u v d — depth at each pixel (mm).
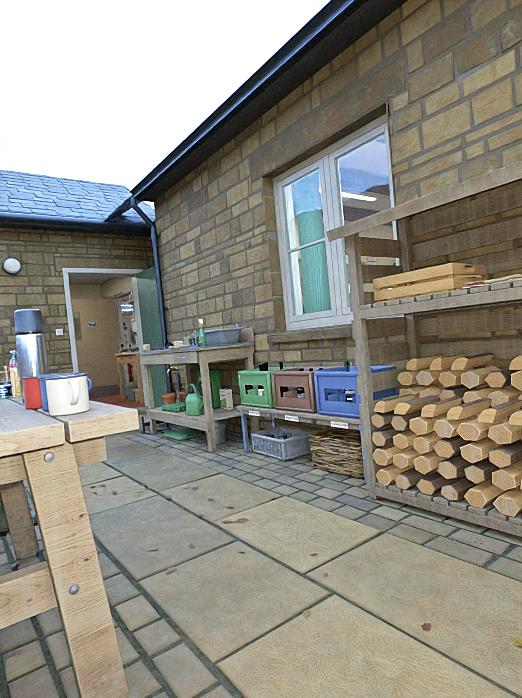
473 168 2163
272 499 2372
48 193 6727
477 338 2229
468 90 2145
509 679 1045
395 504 2143
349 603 1392
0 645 1358
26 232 5751
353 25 2504
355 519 2030
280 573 1614
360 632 1254
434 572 1523
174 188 4713
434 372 2199
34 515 2337
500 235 2067
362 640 1221
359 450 2529
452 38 2186
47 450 916
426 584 1457
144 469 3198
